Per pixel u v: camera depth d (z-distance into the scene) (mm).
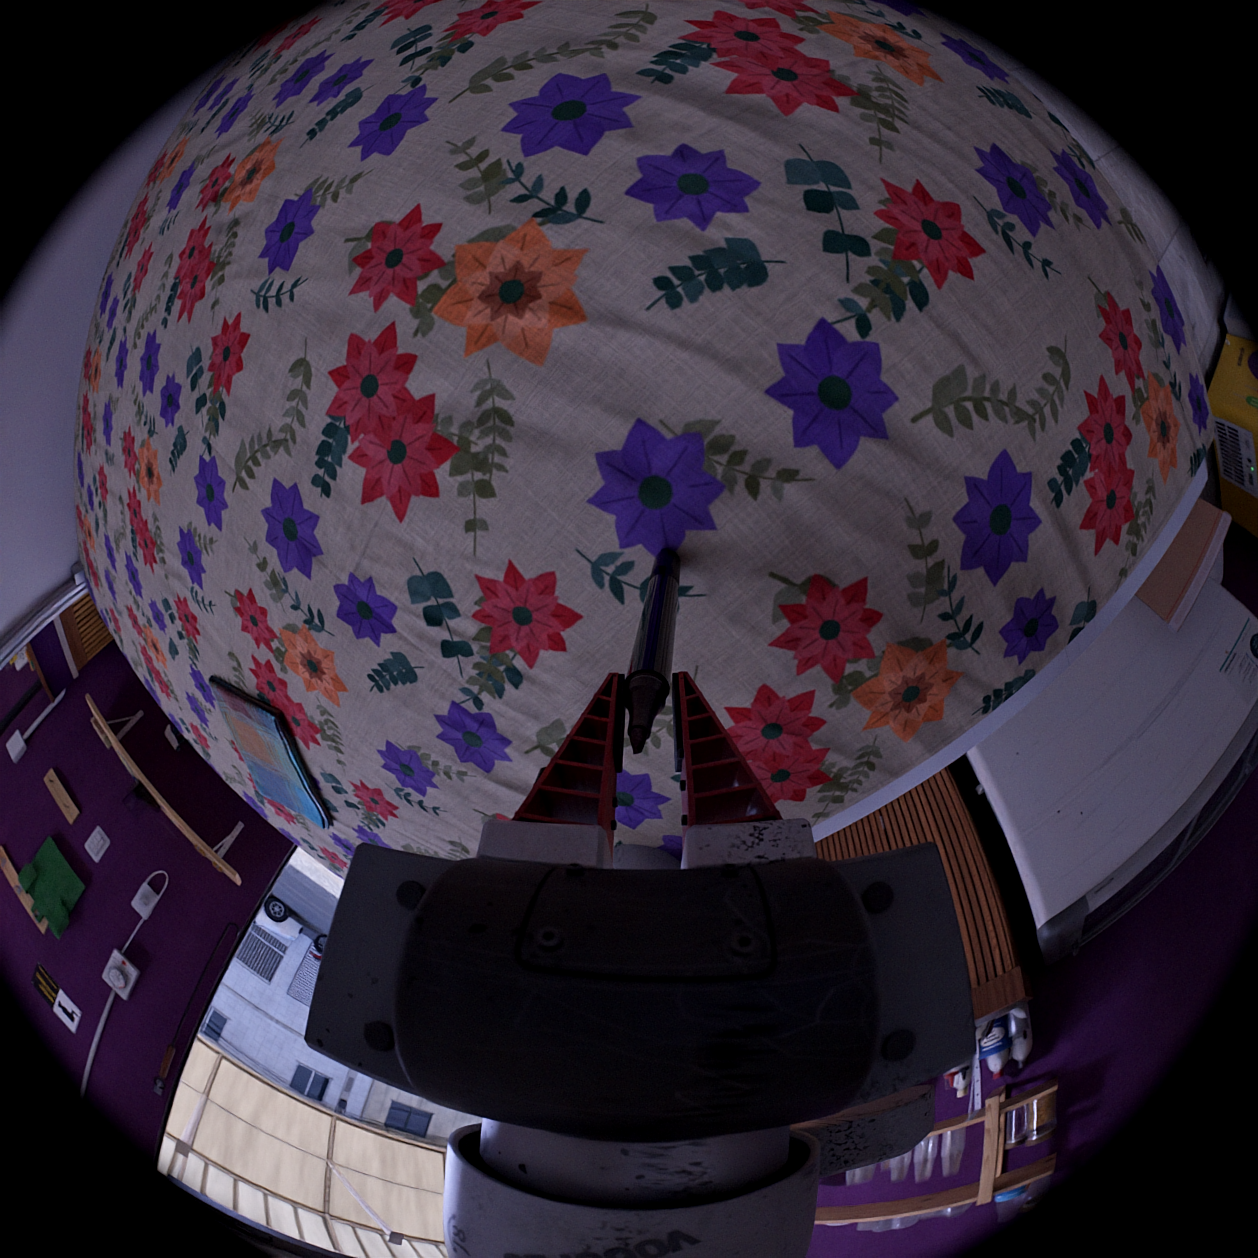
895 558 219
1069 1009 368
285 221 132
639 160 123
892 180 97
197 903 729
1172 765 307
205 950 644
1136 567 163
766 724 295
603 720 127
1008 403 152
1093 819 475
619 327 182
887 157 86
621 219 147
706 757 123
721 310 169
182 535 296
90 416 211
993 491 182
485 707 329
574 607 271
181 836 819
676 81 80
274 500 260
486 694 321
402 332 190
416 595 285
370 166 117
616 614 269
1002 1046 410
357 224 145
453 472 236
